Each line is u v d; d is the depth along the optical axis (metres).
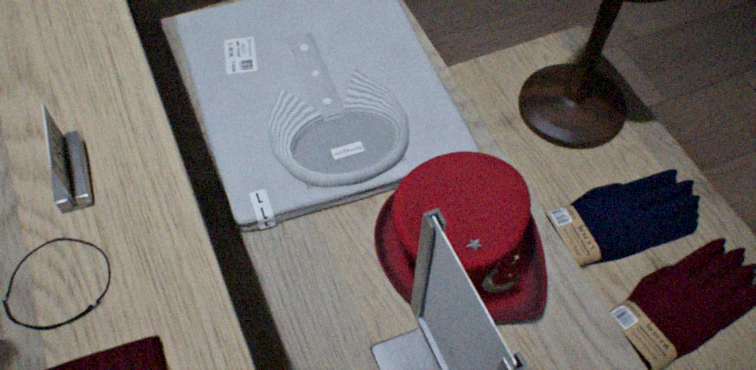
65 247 0.467
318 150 0.708
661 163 0.946
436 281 0.483
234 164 0.698
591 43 0.882
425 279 0.501
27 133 0.519
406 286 0.647
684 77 1.616
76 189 0.475
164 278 0.455
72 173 0.482
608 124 0.957
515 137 0.969
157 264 0.460
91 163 0.504
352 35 0.795
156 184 0.494
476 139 0.742
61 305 0.444
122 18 0.585
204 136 0.743
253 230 0.681
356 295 0.644
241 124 0.726
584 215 0.873
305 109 0.727
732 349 0.804
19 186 0.493
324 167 0.696
